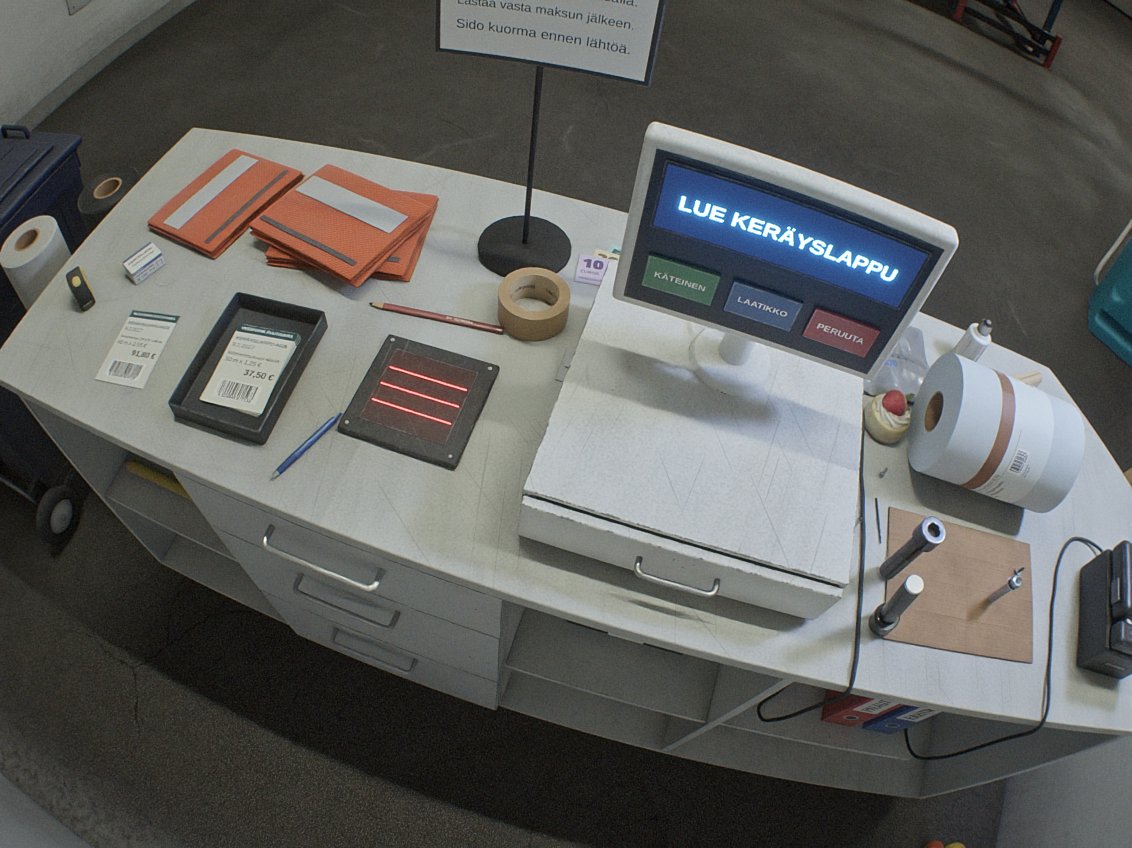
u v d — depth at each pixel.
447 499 0.930
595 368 0.931
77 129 3.098
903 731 1.224
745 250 0.735
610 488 0.836
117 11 3.373
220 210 1.178
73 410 0.945
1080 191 3.715
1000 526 0.969
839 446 0.896
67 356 1.001
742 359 0.924
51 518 1.740
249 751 1.602
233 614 1.811
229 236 1.156
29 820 1.180
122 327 1.043
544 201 1.273
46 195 1.354
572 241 1.218
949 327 1.204
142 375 0.991
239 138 1.347
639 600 0.874
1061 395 1.146
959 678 0.826
